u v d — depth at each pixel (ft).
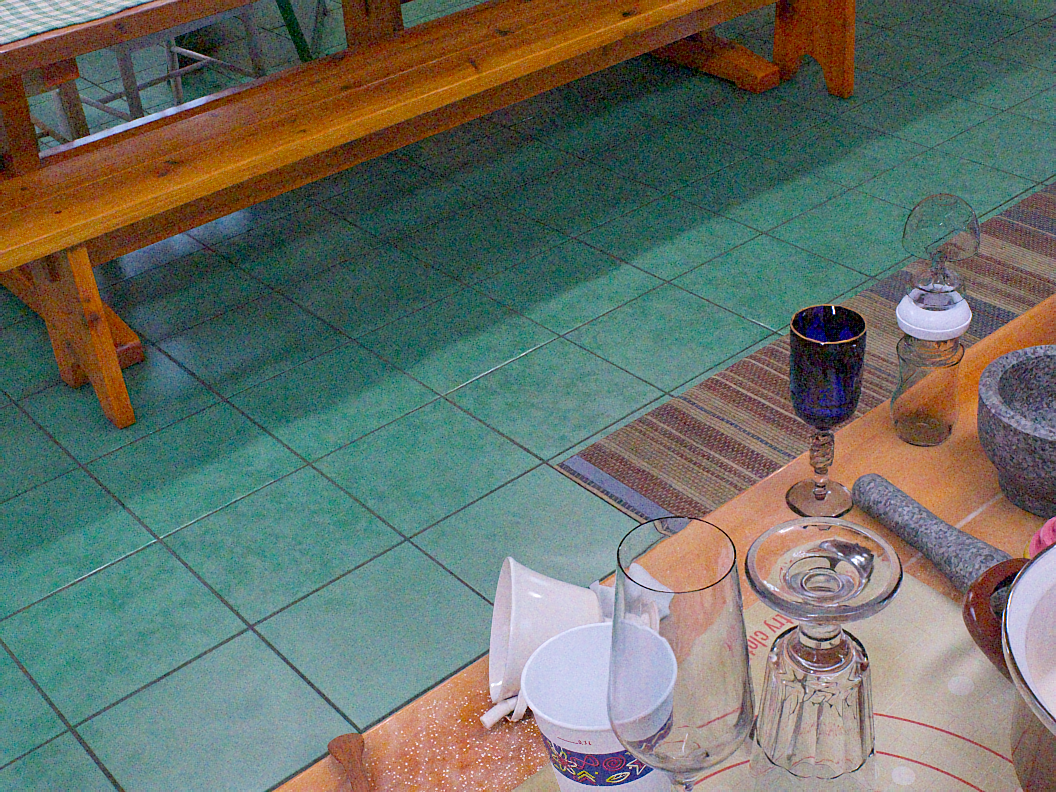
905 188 11.335
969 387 3.756
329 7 16.157
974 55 13.575
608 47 11.285
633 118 12.894
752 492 3.450
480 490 8.426
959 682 2.880
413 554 7.978
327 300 10.479
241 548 8.130
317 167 9.917
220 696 7.155
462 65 10.161
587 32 10.548
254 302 10.534
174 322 10.367
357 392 9.411
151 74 14.742
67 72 8.540
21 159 9.674
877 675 2.912
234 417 9.265
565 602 2.839
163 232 9.324
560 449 8.714
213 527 8.311
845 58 12.717
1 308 10.733
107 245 9.096
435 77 10.002
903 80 13.185
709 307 10.004
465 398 9.260
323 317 10.273
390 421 9.103
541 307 10.173
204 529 8.301
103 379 9.047
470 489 8.441
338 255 11.065
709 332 9.726
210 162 9.040
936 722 2.796
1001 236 10.525
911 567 3.183
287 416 9.231
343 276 10.771
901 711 2.827
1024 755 2.528
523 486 8.430
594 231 11.097
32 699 7.233
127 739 6.955
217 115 9.701
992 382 3.275
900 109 12.637
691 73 13.703
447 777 2.773
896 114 12.553
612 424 8.905
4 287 11.015
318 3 15.680
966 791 2.651
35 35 8.187
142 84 12.576
